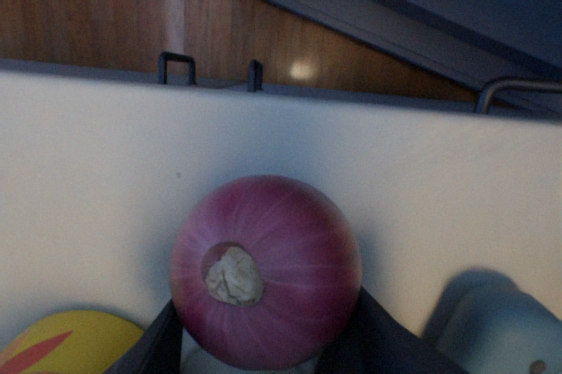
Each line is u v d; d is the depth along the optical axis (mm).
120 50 973
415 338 100
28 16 948
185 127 147
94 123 146
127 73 715
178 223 161
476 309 148
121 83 146
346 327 148
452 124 146
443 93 1006
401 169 152
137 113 145
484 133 147
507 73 847
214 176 154
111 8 939
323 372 155
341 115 145
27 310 177
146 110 145
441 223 160
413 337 101
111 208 159
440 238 163
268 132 147
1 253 167
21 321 179
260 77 516
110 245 165
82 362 143
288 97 155
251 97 145
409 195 156
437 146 149
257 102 144
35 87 142
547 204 157
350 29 827
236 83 711
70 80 143
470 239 163
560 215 159
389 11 804
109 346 155
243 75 993
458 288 172
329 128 147
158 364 105
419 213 159
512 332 136
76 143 149
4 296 174
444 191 155
